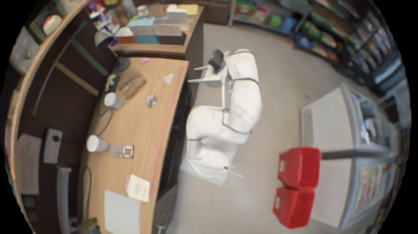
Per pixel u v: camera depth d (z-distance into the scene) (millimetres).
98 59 628
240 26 2096
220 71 489
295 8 1318
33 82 235
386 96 1347
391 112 1352
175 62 787
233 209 1277
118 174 588
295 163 1060
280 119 1587
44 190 284
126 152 612
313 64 1916
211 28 2049
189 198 1309
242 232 1188
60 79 397
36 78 248
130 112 687
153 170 604
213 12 1801
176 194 1318
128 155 609
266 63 1843
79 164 586
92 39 524
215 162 471
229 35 2002
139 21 601
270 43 1991
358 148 634
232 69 350
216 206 1287
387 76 1040
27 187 162
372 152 710
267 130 1542
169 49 758
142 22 599
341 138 828
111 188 563
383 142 802
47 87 327
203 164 480
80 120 587
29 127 240
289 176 1095
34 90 251
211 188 1346
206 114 340
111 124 665
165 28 622
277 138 1515
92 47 547
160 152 631
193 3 1685
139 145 637
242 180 1374
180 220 1229
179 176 1377
